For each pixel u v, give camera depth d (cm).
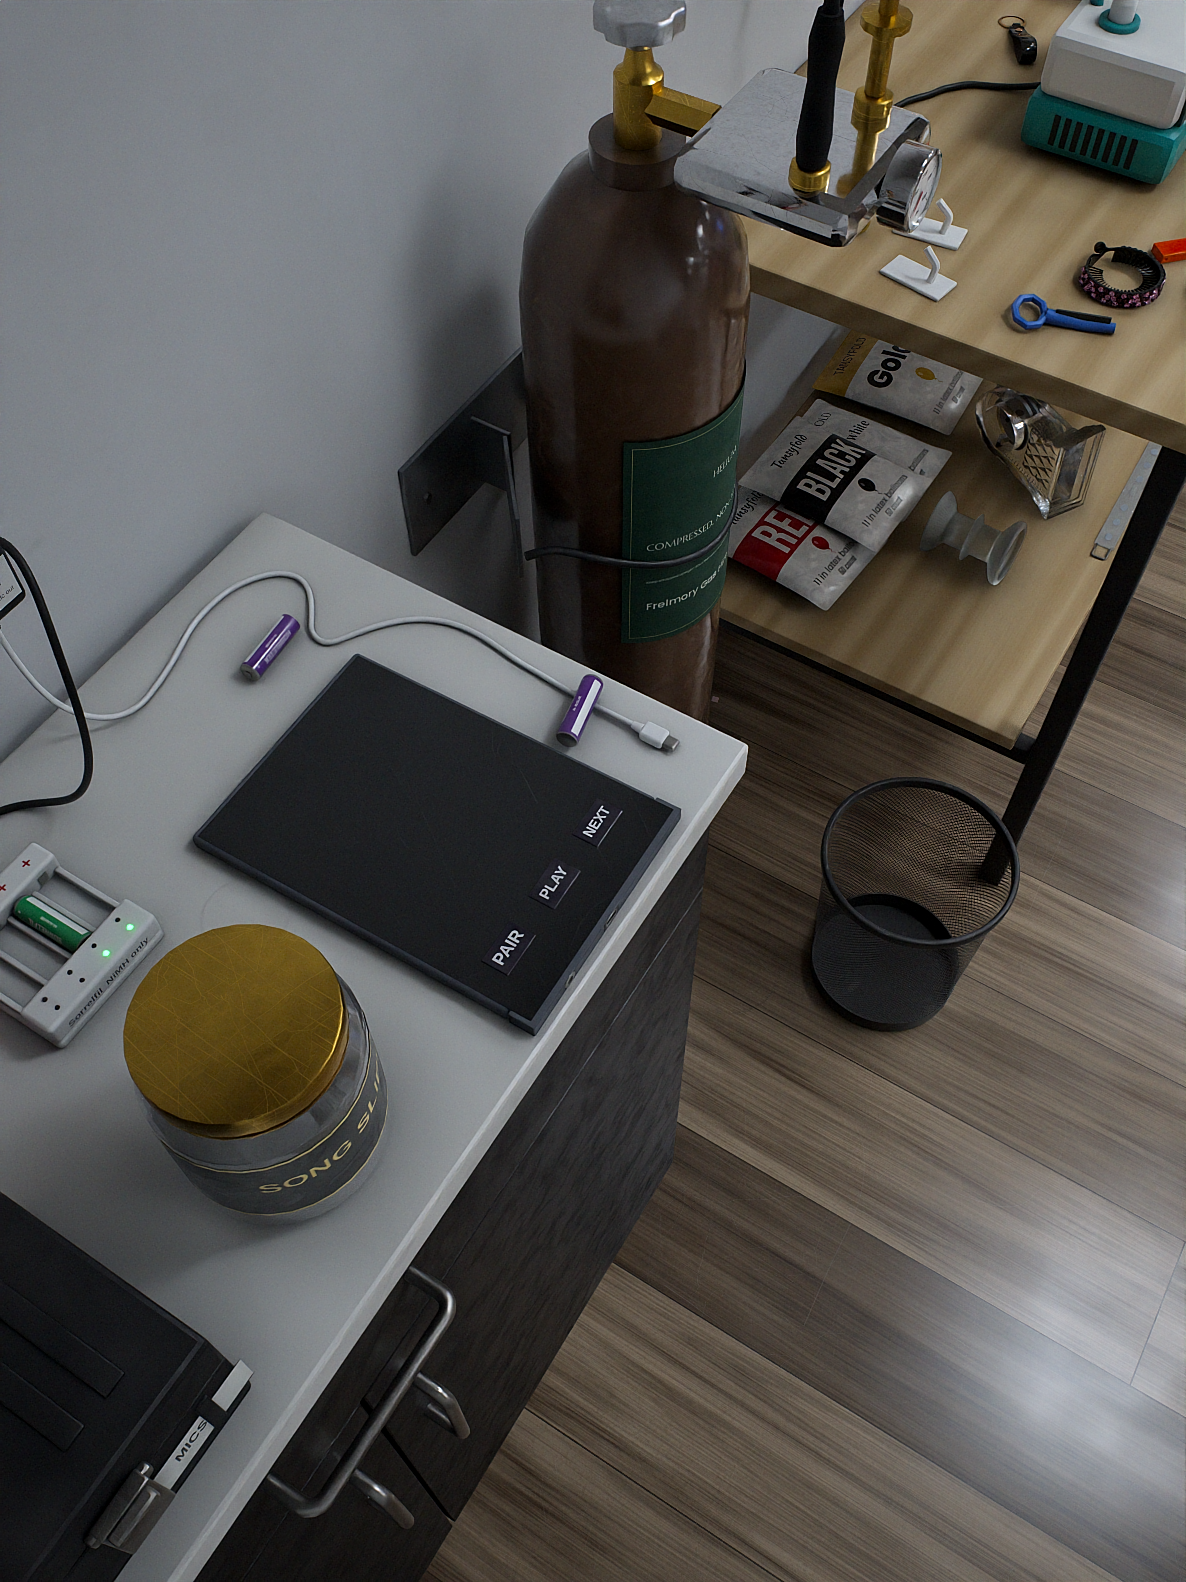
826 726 200.1
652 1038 113.1
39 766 86.9
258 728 88.5
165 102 77.5
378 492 114.5
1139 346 123.6
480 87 102.0
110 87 73.9
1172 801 192.8
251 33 80.7
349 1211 71.6
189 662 91.5
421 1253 81.5
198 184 82.3
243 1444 65.5
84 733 76.8
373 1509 100.9
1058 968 178.8
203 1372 60.3
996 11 154.8
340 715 87.7
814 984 177.7
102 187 76.3
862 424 185.6
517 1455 147.7
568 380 105.7
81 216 76.0
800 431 181.8
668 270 98.5
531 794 84.4
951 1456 147.5
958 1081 170.5
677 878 95.6
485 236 111.4
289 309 94.5
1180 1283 157.2
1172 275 129.1
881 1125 167.4
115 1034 77.0
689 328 101.4
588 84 114.6
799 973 178.6
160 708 89.4
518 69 105.1
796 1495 145.5
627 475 111.3
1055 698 153.8
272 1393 66.8
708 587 127.1
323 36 85.8
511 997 77.0
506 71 103.9
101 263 78.6
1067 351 123.3
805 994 176.9
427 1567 132.7
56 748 87.7
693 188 89.9
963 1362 152.6
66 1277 60.5
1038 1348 153.4
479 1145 74.3
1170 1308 155.7
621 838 82.6
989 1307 155.8
